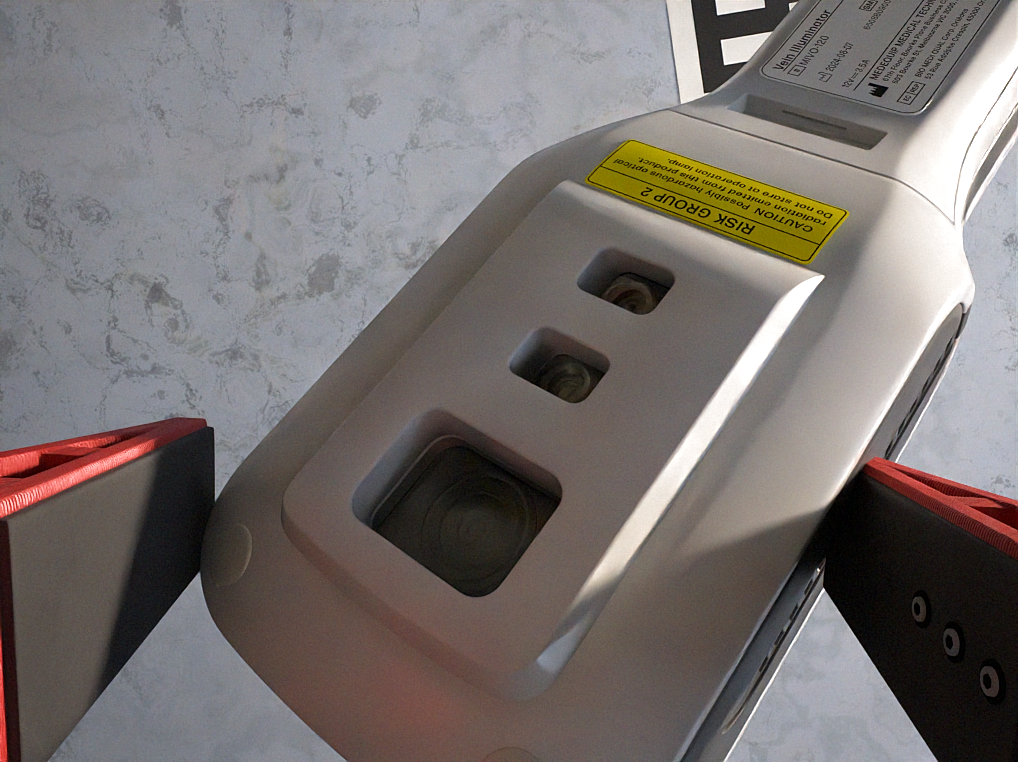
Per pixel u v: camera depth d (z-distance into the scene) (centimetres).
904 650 8.6
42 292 36.8
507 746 8.0
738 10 36.7
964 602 7.5
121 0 35.6
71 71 35.8
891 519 9.1
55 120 36.0
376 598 8.7
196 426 10.4
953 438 39.4
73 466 7.8
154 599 9.2
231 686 39.2
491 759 8.0
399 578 8.7
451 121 36.7
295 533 9.4
